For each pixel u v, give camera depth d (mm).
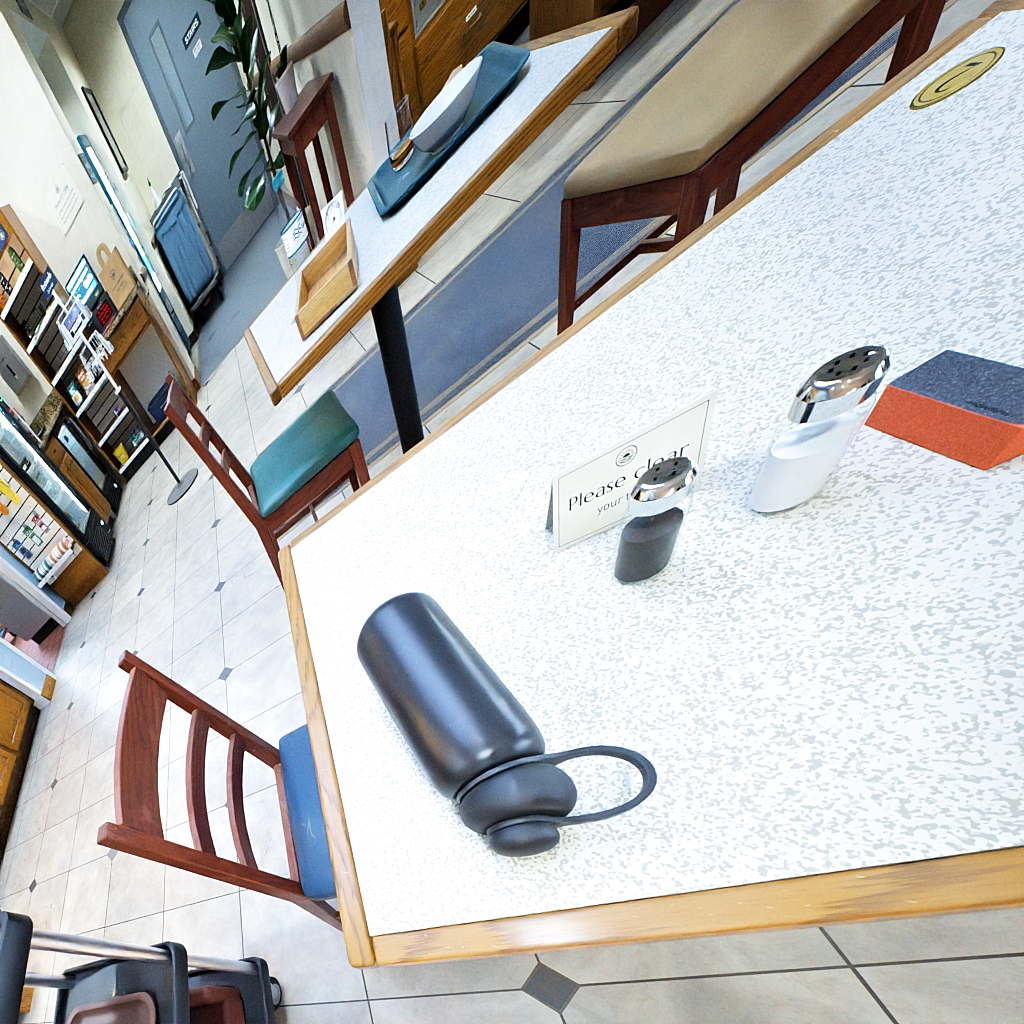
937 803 211
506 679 376
